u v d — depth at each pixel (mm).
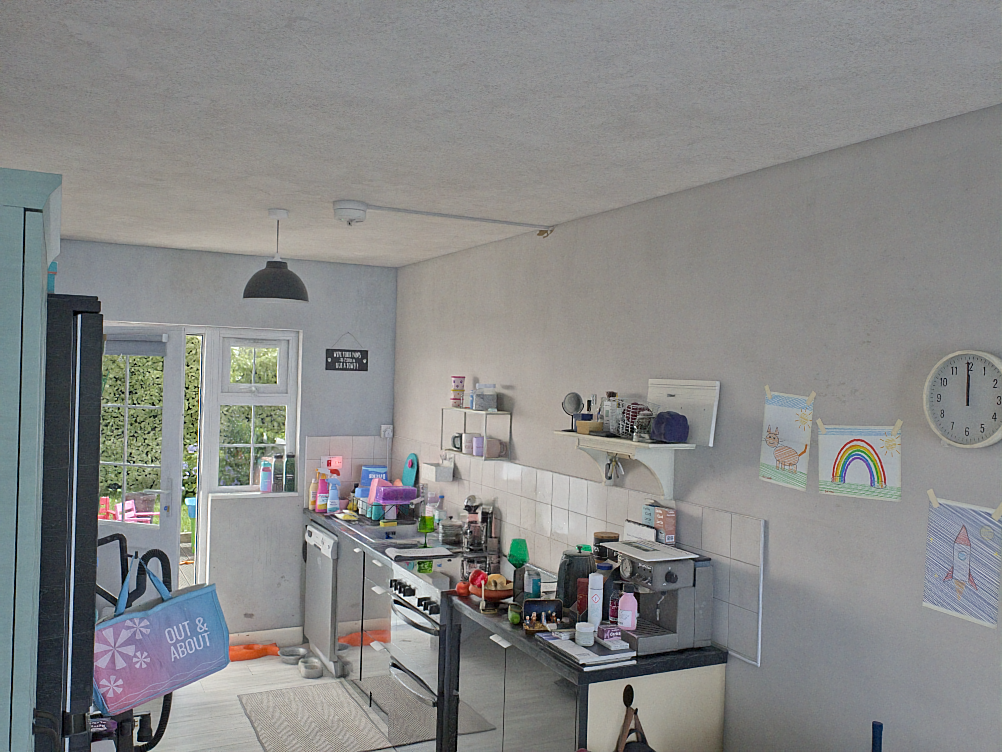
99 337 2098
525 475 4422
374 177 3304
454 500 5200
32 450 1207
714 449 3171
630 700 2905
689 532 3273
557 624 3097
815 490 2748
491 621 3363
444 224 4312
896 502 2484
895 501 2487
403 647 4168
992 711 2223
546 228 4268
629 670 2890
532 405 4390
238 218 4325
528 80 2161
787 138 2610
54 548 2065
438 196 3626
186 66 2139
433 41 1925
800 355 2815
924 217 2426
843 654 2638
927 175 2421
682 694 3010
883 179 2549
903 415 2470
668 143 2702
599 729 2863
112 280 5379
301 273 5890
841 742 2639
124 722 3244
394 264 6012
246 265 5730
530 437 4401
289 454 5912
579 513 3962
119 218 4441
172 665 3190
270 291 3923
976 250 2287
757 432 2979
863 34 1821
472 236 4666
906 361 2465
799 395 2814
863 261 2605
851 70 2031
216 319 5654
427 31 1870
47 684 2066
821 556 2721
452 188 3459
